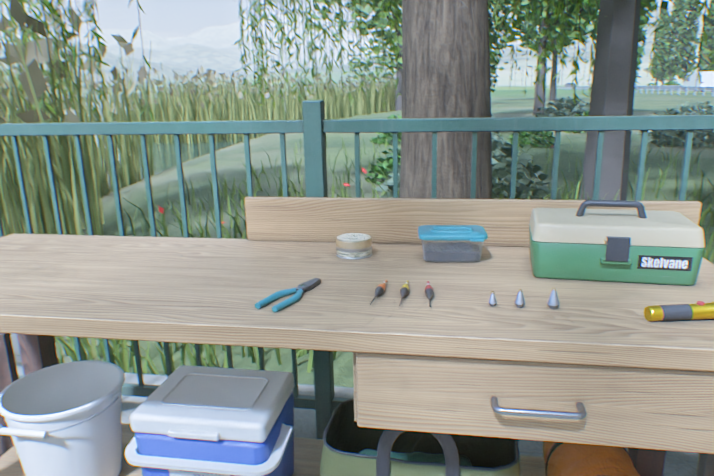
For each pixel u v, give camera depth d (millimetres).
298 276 1292
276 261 1409
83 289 1236
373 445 1533
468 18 2959
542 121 1693
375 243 1553
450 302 1117
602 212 1306
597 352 931
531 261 1306
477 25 2986
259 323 1036
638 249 1174
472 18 2968
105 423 1466
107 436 1482
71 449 1414
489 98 3135
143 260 1441
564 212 1314
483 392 998
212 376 1495
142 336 1065
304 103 1779
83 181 1995
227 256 1460
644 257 1176
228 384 1453
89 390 1642
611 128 1667
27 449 1403
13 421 1382
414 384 1016
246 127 1844
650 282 1191
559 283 1211
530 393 984
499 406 965
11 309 1129
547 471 1391
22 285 1270
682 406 946
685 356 910
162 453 1338
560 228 1204
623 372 948
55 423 1376
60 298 1184
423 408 1025
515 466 1238
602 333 964
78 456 1429
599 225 1190
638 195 1709
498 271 1297
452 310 1077
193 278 1293
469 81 3017
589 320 1018
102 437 1466
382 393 1030
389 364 1014
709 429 949
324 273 1309
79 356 2183
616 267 1196
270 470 1291
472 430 1020
